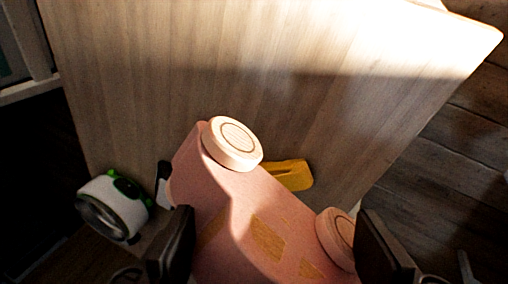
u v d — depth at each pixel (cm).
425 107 32.3
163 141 58.4
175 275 10.4
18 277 371.2
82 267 283.6
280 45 35.4
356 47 31.7
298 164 43.8
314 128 40.5
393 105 33.8
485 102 94.5
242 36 36.8
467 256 135.8
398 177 126.1
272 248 11.6
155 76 48.1
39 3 49.7
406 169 122.0
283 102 40.2
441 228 132.6
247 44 37.2
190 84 45.7
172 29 40.9
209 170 12.8
